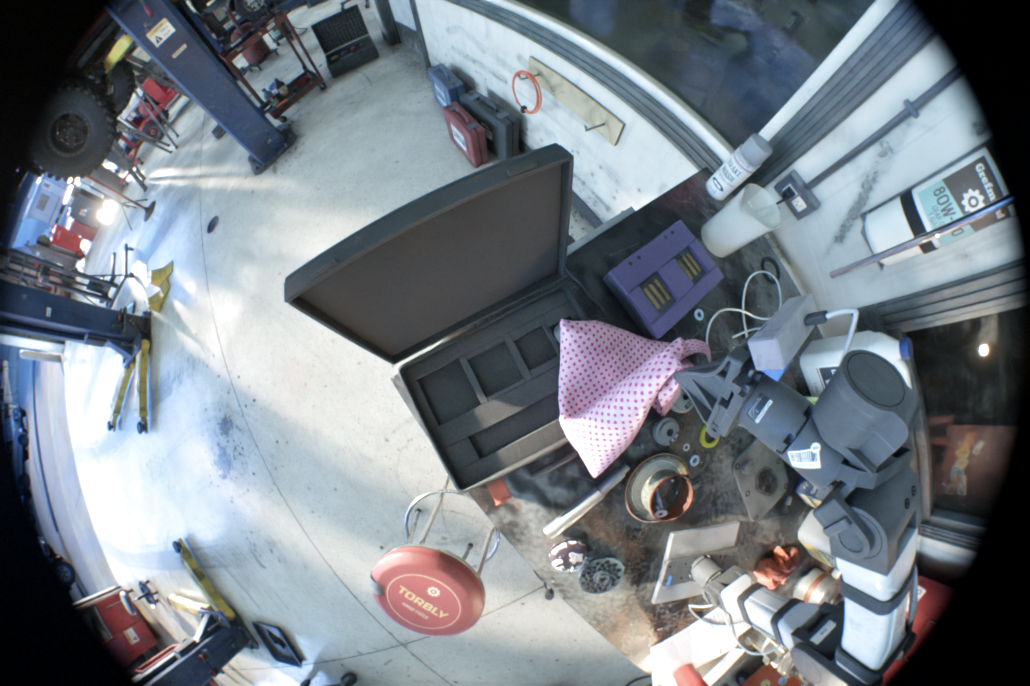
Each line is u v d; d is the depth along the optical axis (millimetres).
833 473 117
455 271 358
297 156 1667
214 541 1127
